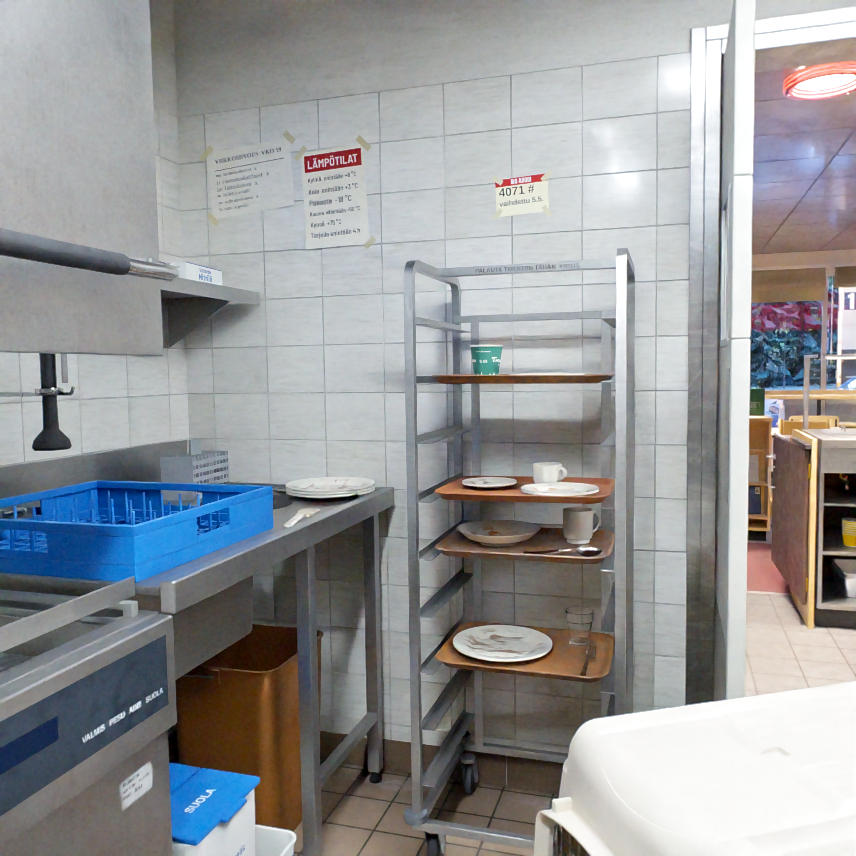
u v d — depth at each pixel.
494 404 2.301
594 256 2.186
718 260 2.081
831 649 3.485
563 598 2.283
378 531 2.376
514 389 2.280
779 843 0.960
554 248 2.216
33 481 1.957
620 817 1.099
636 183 2.139
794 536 3.969
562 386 2.238
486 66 2.235
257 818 2.050
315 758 1.962
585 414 2.225
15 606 1.376
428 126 2.298
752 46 1.666
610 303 2.182
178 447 2.534
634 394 2.127
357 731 2.264
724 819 1.015
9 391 1.903
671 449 2.163
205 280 2.332
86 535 1.389
